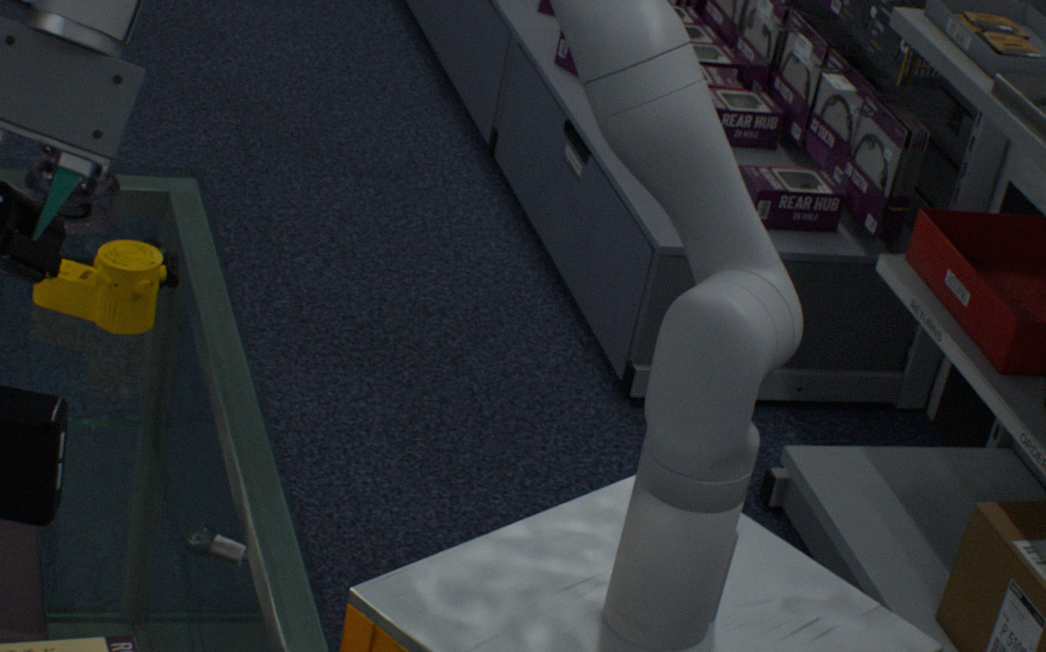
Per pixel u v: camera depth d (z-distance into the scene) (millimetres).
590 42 1606
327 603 3059
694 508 1684
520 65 4373
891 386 3858
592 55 1607
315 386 3600
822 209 3742
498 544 1849
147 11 5010
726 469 1669
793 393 3808
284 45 4970
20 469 1398
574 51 1624
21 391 1400
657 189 1652
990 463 3498
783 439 3731
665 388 1657
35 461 1394
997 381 2964
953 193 3704
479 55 4663
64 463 1428
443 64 4947
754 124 4035
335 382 3624
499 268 4128
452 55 4875
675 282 3638
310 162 4408
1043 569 2824
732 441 1647
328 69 4885
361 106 4724
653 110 1599
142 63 4721
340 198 4279
